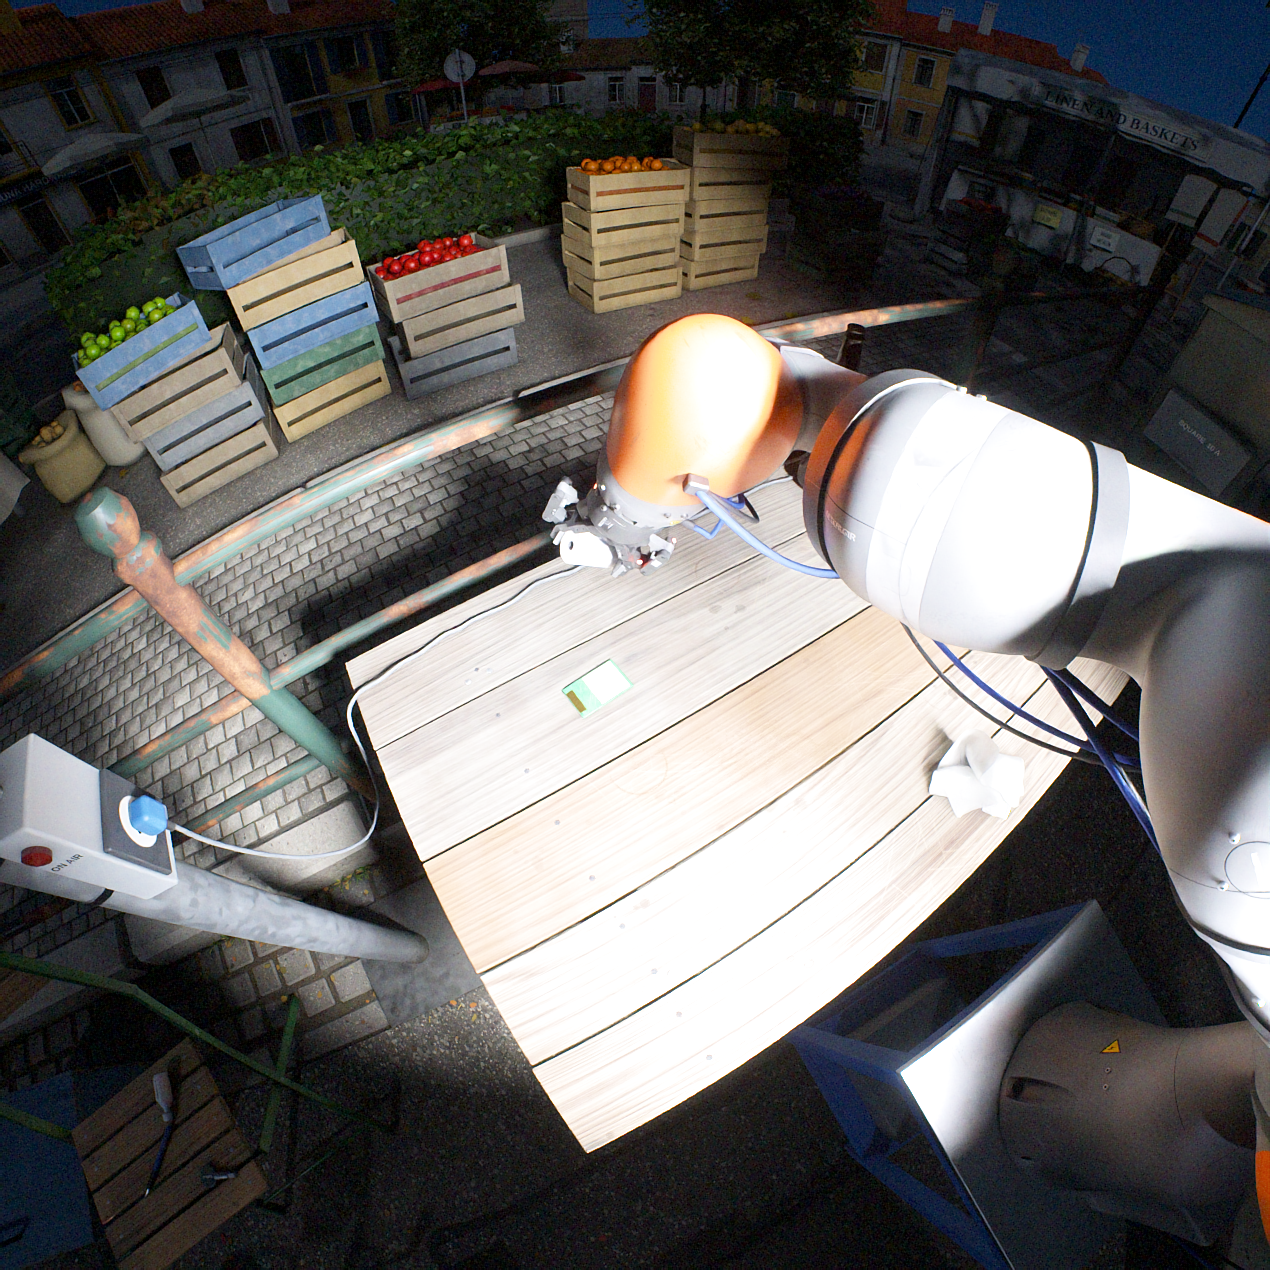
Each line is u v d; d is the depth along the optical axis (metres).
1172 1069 0.295
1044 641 0.238
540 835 0.573
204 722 0.701
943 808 0.586
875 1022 0.895
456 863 0.552
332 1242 0.714
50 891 0.290
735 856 0.564
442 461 1.885
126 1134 0.508
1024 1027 0.492
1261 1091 0.175
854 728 0.644
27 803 0.245
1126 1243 0.658
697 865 0.559
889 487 0.243
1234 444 0.836
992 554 0.216
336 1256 0.697
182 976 1.012
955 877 0.540
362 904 1.186
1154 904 1.126
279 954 1.094
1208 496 0.987
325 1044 0.981
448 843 0.564
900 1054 0.531
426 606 0.833
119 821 0.332
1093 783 1.349
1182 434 0.946
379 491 1.807
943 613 0.247
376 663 0.686
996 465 0.212
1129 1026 0.389
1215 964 0.999
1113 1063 0.354
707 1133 0.921
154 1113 0.538
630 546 0.586
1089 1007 0.467
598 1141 0.399
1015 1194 0.379
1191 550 0.188
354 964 1.100
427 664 0.686
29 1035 0.836
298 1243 0.700
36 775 0.264
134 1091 0.550
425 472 1.854
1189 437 0.932
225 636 0.632
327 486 0.594
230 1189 0.496
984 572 0.220
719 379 0.306
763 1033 0.461
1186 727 0.150
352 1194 0.785
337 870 1.175
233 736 1.289
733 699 0.665
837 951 0.504
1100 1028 0.412
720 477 0.362
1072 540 0.203
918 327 2.656
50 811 0.264
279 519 0.575
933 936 1.153
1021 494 0.207
